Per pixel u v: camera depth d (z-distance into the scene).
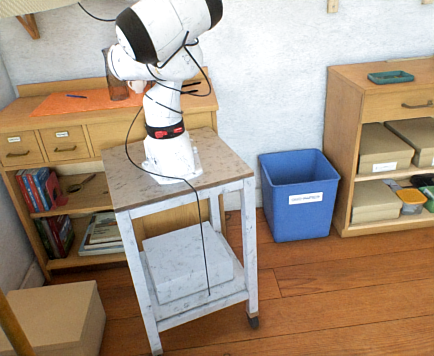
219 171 1.087
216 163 1.133
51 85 1.640
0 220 1.439
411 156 1.621
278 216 1.741
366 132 1.795
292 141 1.941
